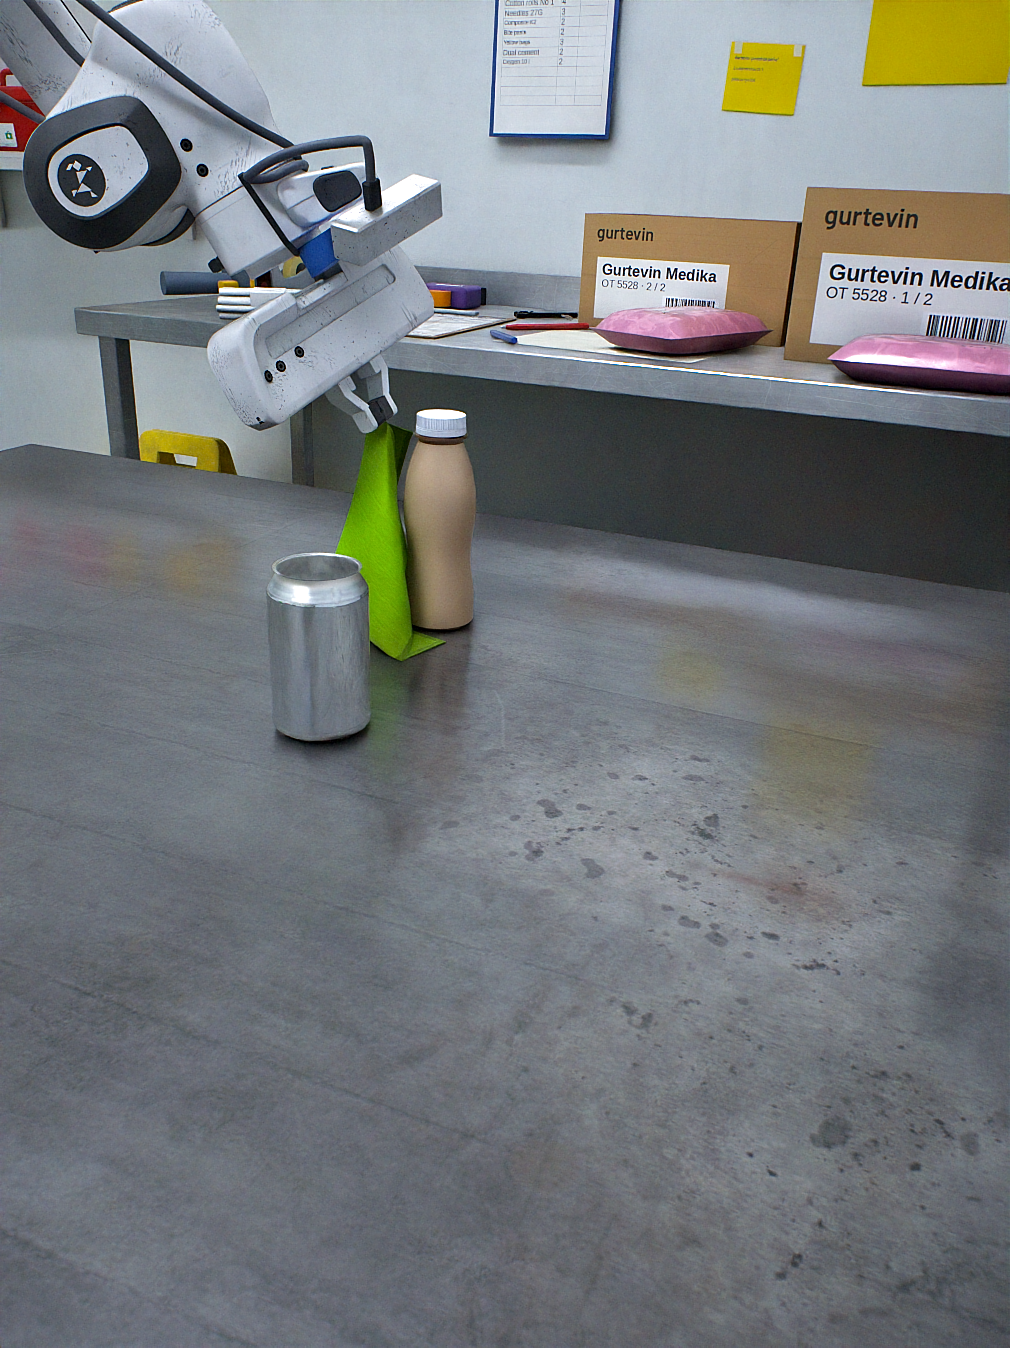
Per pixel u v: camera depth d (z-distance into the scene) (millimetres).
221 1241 378
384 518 860
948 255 1344
